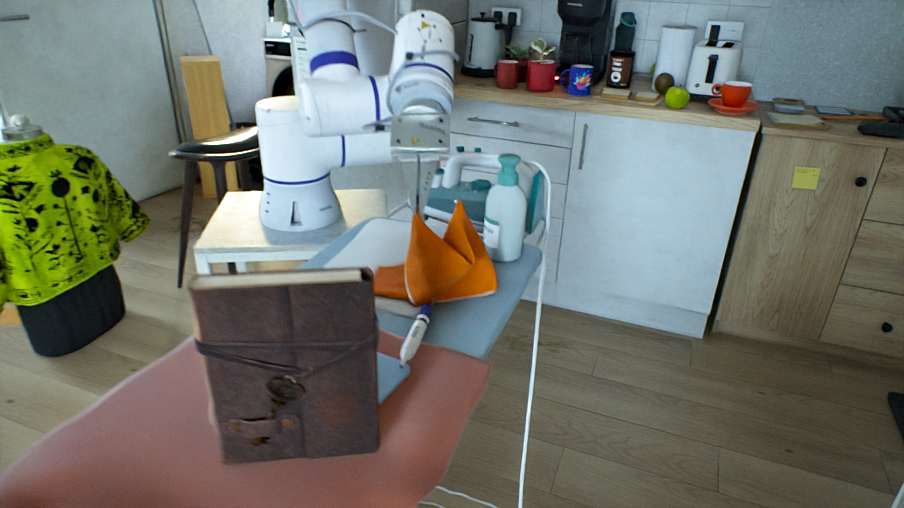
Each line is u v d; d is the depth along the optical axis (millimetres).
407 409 676
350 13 943
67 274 2101
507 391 2078
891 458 1845
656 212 2194
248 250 1353
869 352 2256
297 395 569
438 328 825
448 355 767
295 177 1390
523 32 2667
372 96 1019
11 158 1916
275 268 2827
